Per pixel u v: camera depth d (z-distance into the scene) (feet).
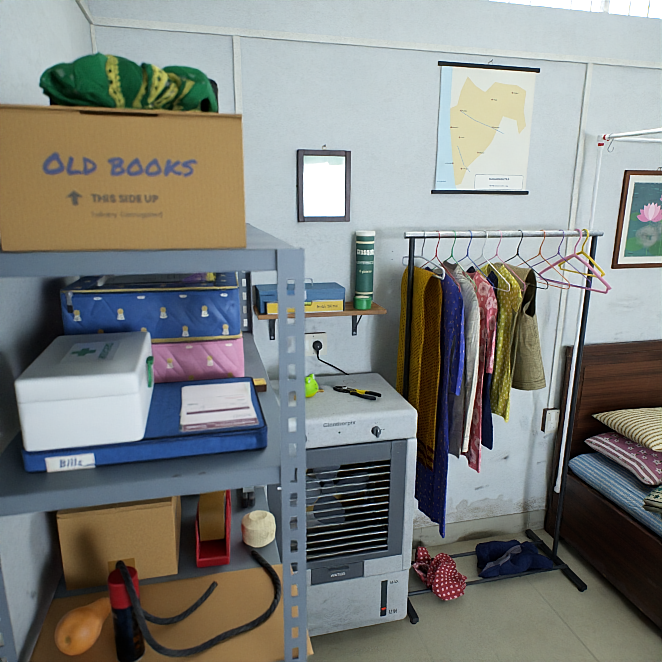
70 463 2.323
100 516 3.127
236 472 2.340
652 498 6.780
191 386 3.037
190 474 2.304
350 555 6.261
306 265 6.912
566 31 6.988
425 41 6.587
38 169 1.934
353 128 6.633
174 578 3.300
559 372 8.289
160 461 2.417
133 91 2.091
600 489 7.717
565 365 8.163
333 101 6.498
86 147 1.953
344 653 6.461
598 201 7.719
